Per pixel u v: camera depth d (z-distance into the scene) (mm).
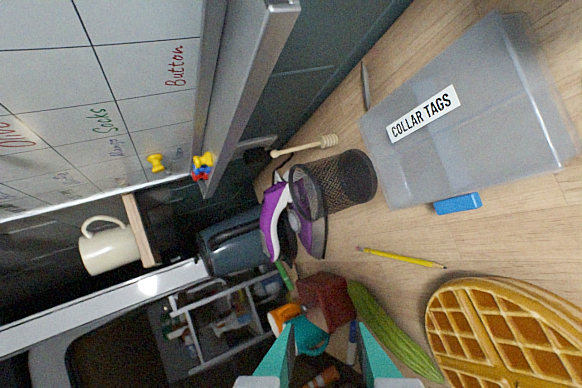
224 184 881
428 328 354
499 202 277
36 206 469
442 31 278
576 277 242
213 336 5288
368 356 170
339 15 288
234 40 212
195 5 199
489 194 283
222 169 374
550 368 244
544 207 246
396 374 153
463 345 314
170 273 916
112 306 853
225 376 4689
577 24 202
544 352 244
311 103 489
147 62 236
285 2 136
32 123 264
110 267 604
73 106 259
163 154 438
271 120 501
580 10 200
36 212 491
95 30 192
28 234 674
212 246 664
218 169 367
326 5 268
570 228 236
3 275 1109
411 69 319
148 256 579
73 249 1074
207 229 744
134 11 188
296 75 376
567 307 244
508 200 269
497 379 291
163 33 213
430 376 410
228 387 4289
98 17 184
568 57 210
